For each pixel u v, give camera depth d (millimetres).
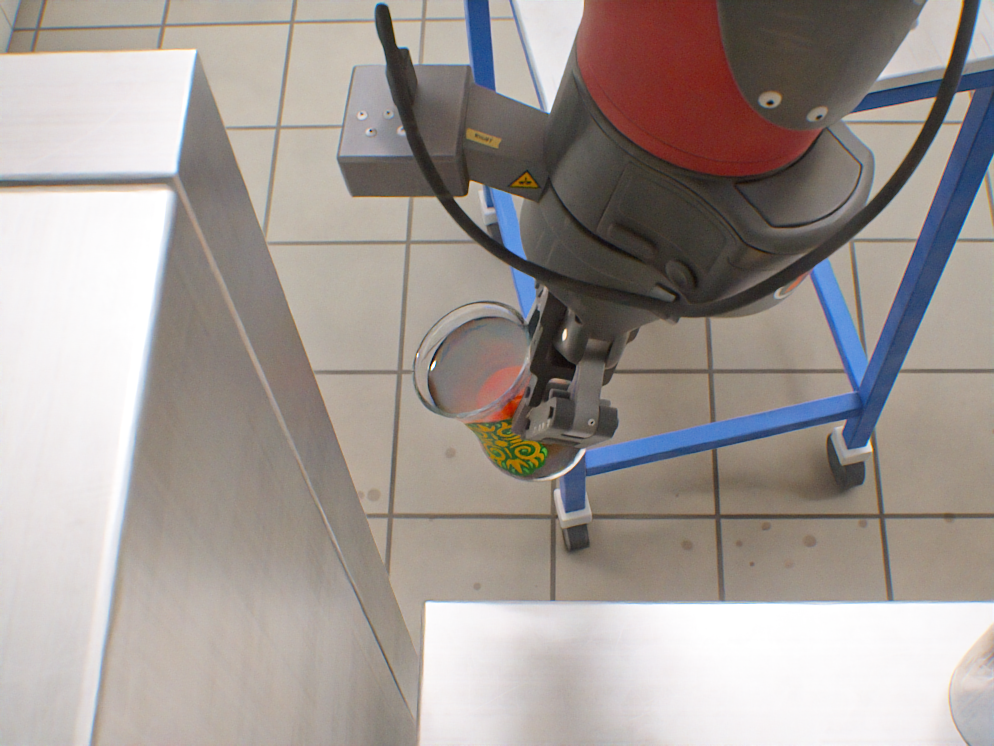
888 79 978
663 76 381
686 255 436
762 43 353
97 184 328
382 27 424
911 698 654
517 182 471
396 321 1806
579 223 464
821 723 650
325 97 1985
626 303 453
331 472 532
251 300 401
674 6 358
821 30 348
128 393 293
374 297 1824
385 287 1831
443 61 2007
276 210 1897
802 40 351
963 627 669
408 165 453
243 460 381
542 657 671
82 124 332
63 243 311
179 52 342
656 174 415
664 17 363
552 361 556
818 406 1501
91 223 314
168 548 310
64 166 327
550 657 671
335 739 524
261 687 401
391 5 2062
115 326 300
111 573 275
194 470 332
